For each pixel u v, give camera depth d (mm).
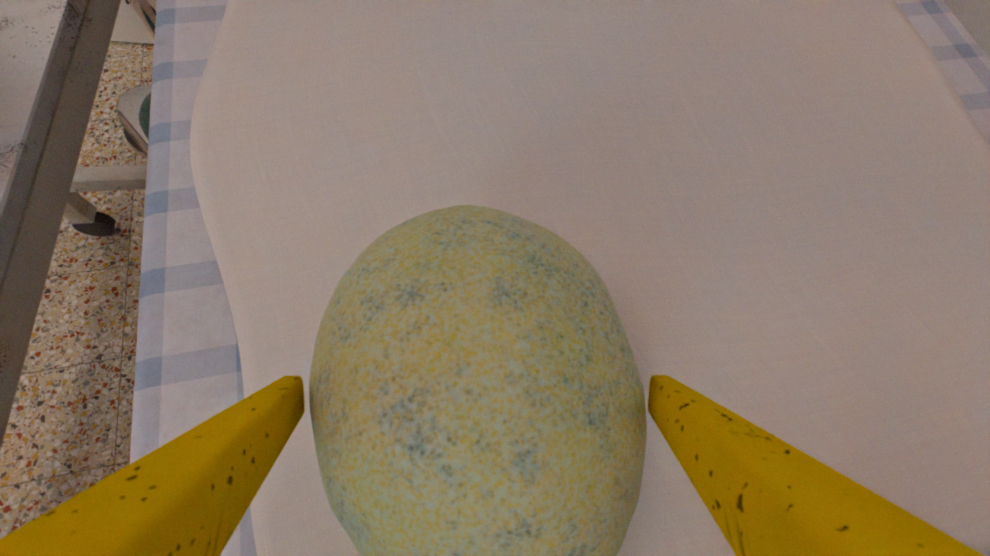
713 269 185
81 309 1029
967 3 362
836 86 229
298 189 182
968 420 170
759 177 203
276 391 98
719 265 186
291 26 213
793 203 200
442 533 83
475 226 108
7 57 347
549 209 189
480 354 88
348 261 173
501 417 84
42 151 341
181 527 63
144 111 1069
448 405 85
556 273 103
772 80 226
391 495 85
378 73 208
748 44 235
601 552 93
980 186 212
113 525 57
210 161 183
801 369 172
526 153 198
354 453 88
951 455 164
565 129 205
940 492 159
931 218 204
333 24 216
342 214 180
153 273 165
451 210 116
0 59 345
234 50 205
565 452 86
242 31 210
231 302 162
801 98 223
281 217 177
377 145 193
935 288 189
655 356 169
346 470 90
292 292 166
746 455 75
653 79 220
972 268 195
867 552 54
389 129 197
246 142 188
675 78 221
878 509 62
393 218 181
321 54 209
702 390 166
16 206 313
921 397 172
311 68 205
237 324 160
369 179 187
